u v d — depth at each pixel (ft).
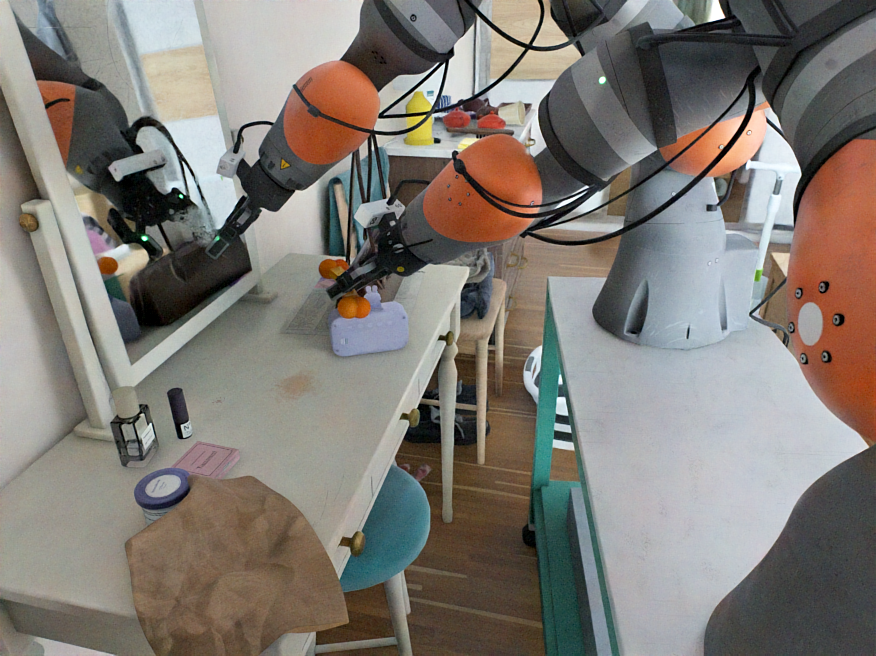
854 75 1.522
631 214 3.605
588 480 2.627
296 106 3.058
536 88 12.162
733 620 1.830
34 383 2.860
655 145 2.351
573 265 11.363
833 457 2.734
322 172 3.277
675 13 2.971
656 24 2.937
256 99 4.491
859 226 1.219
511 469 6.512
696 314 3.532
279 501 2.586
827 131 1.524
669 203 2.096
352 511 2.616
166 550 2.228
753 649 1.706
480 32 11.899
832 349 1.209
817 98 1.606
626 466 2.696
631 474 2.651
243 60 4.277
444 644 4.770
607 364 3.435
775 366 3.399
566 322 3.878
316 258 5.027
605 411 3.051
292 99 3.091
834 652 1.496
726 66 2.176
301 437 2.991
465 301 5.946
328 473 2.764
